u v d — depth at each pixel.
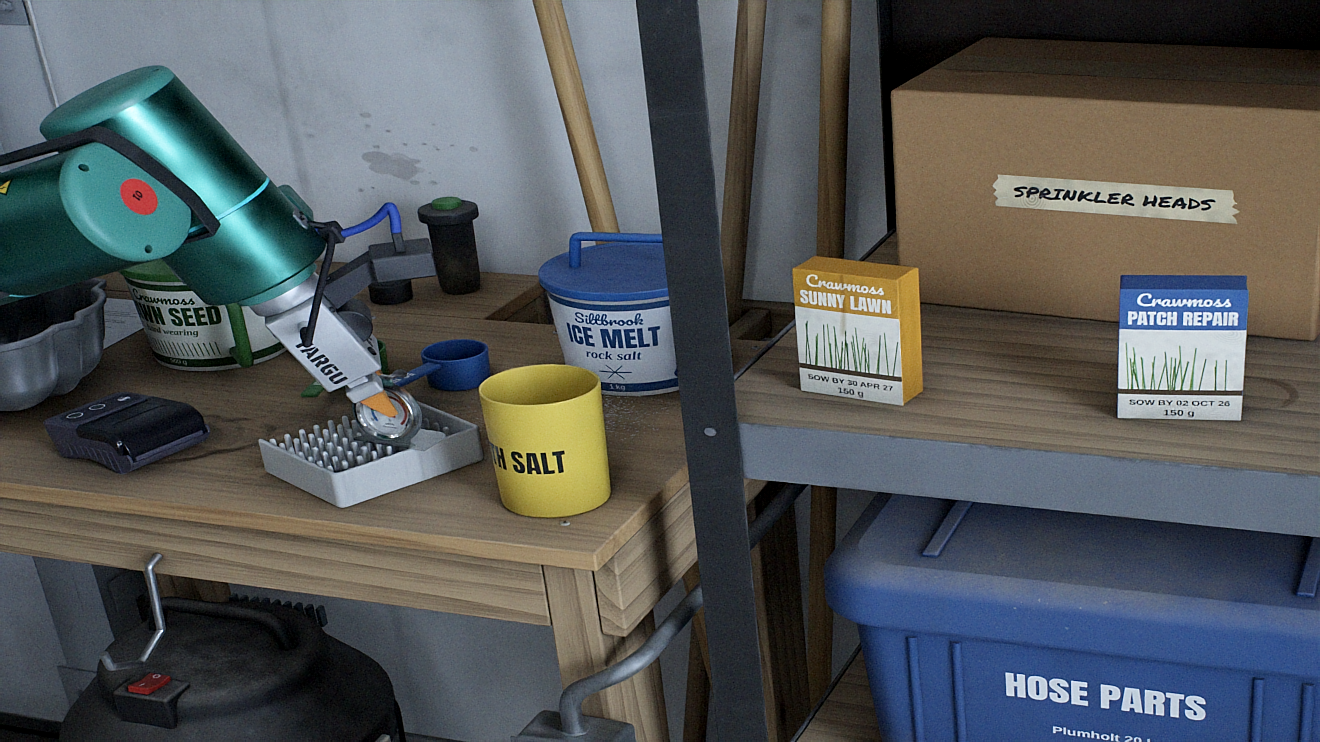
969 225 1.483
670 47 1.207
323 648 1.991
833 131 1.697
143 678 1.918
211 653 1.972
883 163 1.779
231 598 2.099
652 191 1.879
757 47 1.706
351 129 1.964
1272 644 1.371
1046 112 1.411
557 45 1.741
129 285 1.737
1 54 2.070
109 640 2.365
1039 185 1.441
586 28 1.813
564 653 1.479
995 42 1.579
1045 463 1.271
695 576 1.981
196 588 2.271
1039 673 1.478
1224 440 1.268
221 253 1.365
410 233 2.005
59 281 1.307
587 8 1.802
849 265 1.336
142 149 1.294
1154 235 1.423
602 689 1.451
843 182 1.725
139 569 1.597
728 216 1.796
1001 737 1.530
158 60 2.003
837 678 1.737
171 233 1.296
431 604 1.501
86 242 1.254
